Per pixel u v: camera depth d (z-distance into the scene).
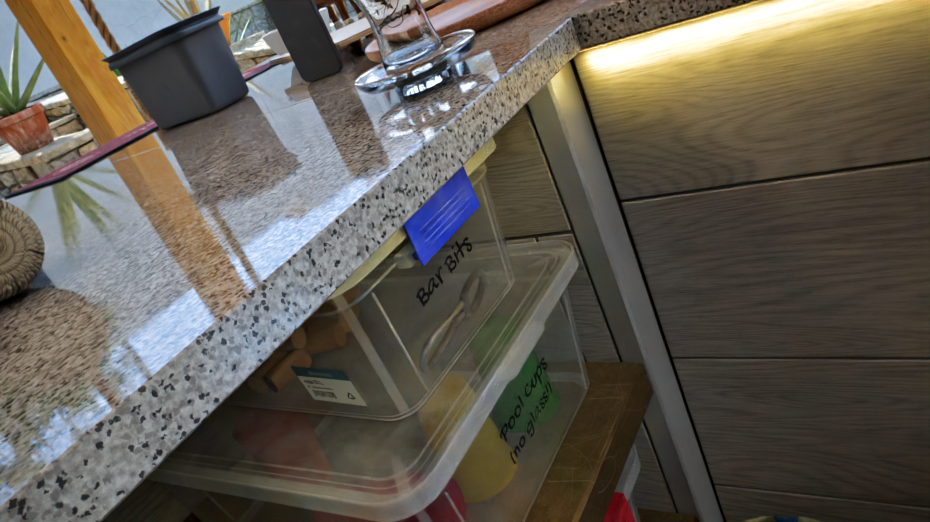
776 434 0.805
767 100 0.602
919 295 0.636
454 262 0.586
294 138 0.622
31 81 3.743
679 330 0.786
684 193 0.690
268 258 0.349
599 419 0.708
